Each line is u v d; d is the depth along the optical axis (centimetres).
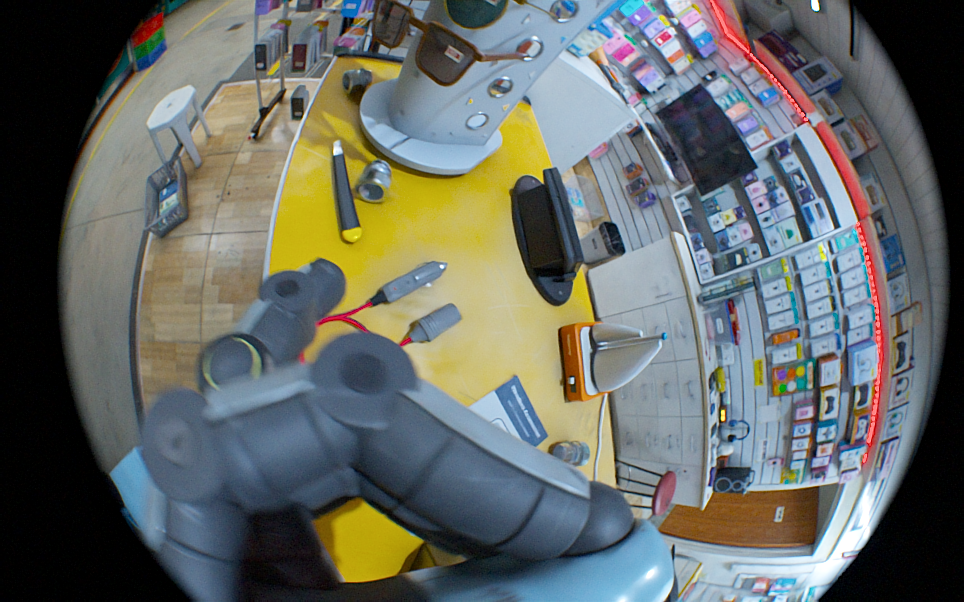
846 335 50.2
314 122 23.4
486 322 29.5
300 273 8.6
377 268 24.4
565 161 78.5
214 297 69.2
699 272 138.9
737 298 125.6
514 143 42.3
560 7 38.0
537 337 32.7
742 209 110.5
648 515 177.0
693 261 146.9
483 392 26.7
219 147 75.8
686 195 150.8
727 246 121.8
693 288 131.3
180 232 58.0
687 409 124.1
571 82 46.8
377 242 25.1
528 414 28.5
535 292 34.6
